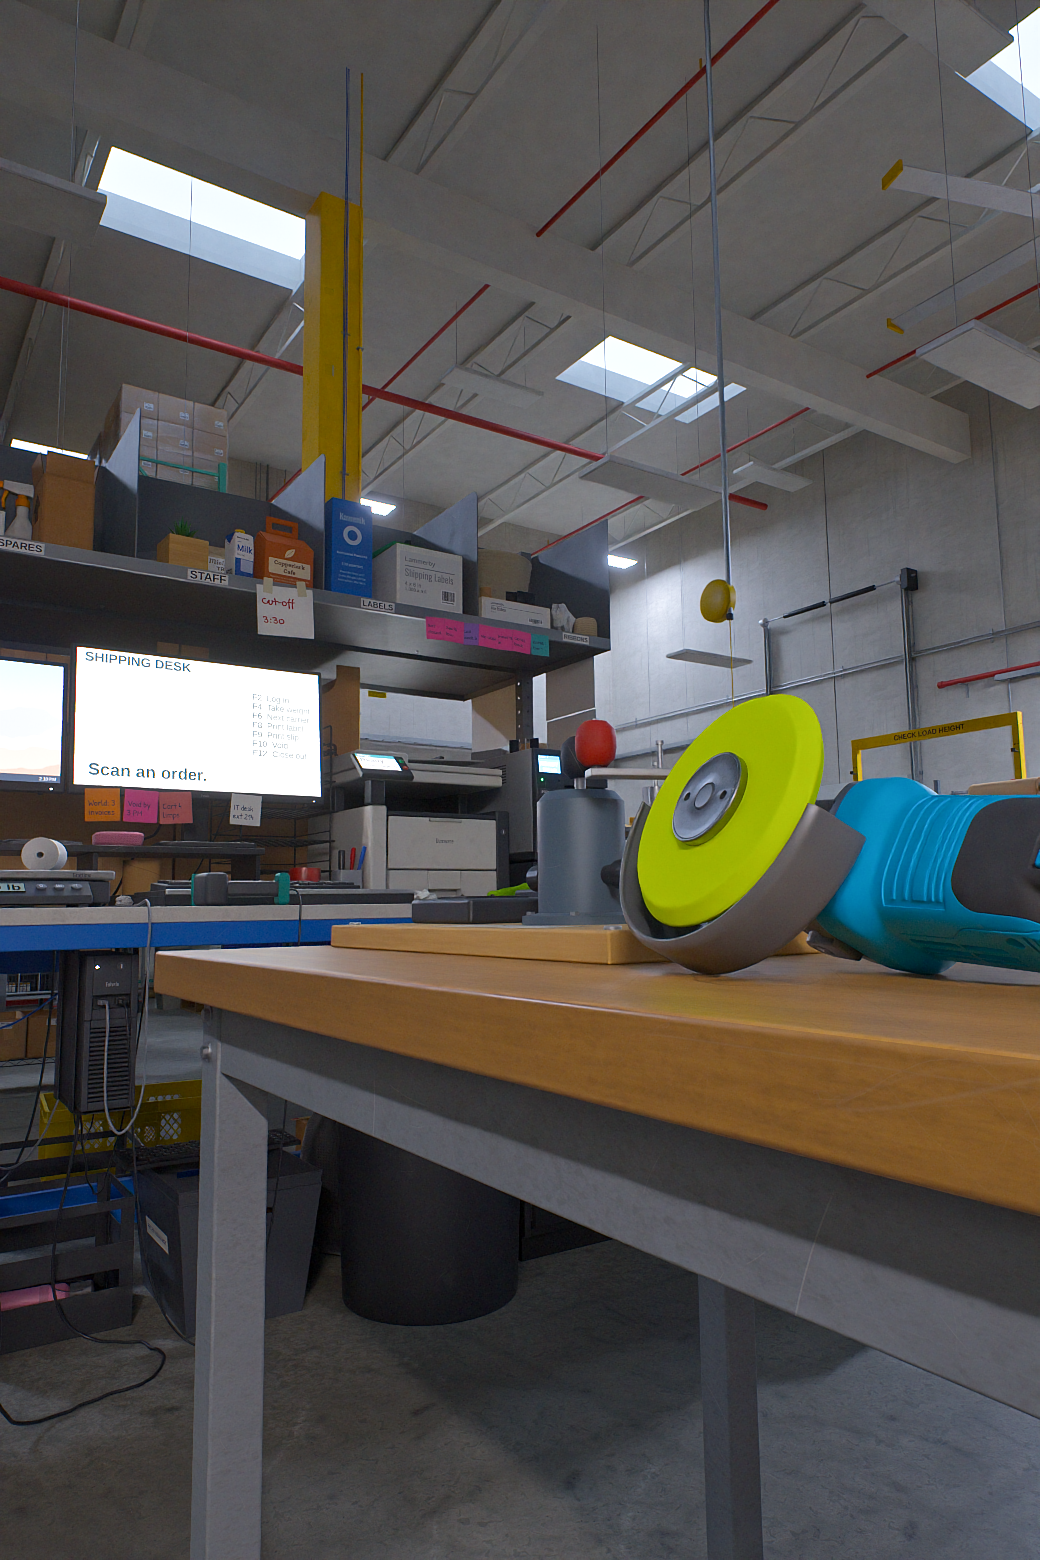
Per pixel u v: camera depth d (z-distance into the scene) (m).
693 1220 0.325
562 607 3.125
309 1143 2.721
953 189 7.705
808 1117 0.248
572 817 0.706
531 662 3.453
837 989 0.361
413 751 17.124
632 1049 0.305
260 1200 0.747
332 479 8.071
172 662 2.492
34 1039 5.277
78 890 1.867
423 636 3.102
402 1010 0.433
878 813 0.414
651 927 0.490
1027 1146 0.202
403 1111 0.496
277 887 2.039
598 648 3.190
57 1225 2.171
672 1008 0.304
